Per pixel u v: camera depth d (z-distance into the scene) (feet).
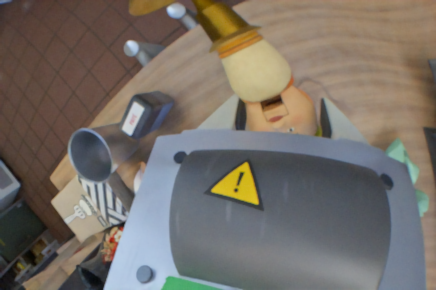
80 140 0.940
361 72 0.277
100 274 1.323
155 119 0.796
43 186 6.510
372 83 0.273
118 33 2.409
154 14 1.945
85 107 3.883
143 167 1.114
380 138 0.425
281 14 0.295
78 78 3.386
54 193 6.503
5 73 3.716
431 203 0.354
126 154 0.986
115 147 0.881
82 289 1.857
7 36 2.730
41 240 8.256
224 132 0.247
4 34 2.670
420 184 0.369
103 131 0.847
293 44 0.390
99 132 0.829
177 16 0.526
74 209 1.540
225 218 0.165
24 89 3.992
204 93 0.741
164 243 0.253
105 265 1.370
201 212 0.175
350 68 0.305
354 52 0.218
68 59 3.086
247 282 0.185
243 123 0.344
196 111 0.820
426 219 0.423
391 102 0.257
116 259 0.280
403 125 0.279
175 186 0.185
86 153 1.024
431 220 0.395
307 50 0.376
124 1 1.820
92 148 1.039
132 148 1.014
